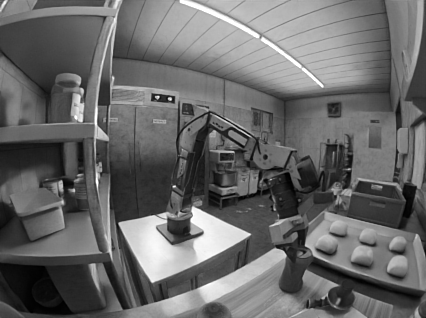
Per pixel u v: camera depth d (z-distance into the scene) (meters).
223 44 2.125
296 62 2.341
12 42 0.148
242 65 2.827
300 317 0.198
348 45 1.457
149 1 1.130
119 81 2.369
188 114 2.401
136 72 2.510
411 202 0.456
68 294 0.289
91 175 0.303
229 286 0.350
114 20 0.279
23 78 0.347
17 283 0.178
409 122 0.859
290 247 0.281
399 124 1.698
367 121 2.261
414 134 0.806
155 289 0.332
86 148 0.292
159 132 2.155
